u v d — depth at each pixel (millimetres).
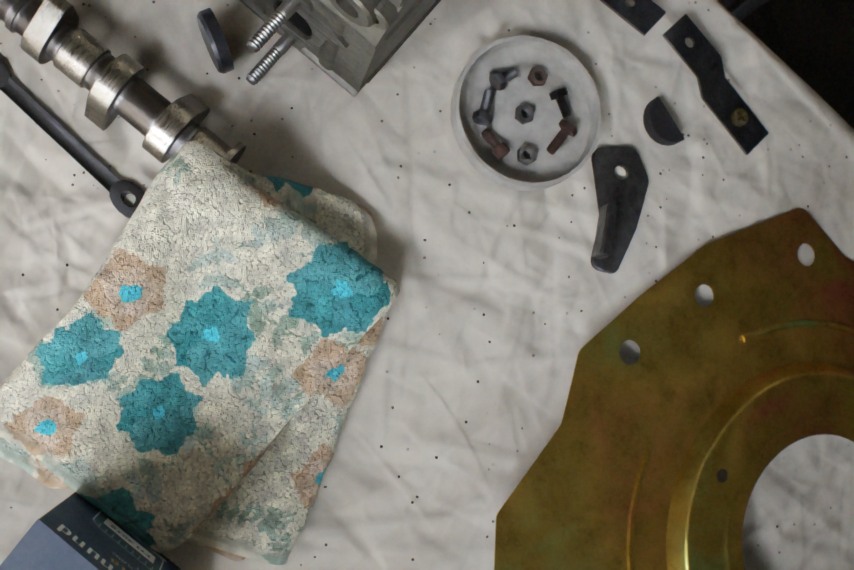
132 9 576
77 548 433
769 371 547
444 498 551
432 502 551
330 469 552
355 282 526
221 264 521
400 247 563
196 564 548
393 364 558
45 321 560
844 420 533
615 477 537
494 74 560
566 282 561
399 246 563
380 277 530
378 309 527
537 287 561
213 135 543
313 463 539
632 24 563
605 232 544
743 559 519
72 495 517
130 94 540
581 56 573
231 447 524
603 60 573
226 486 521
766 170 567
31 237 564
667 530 533
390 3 452
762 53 571
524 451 553
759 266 557
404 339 559
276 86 572
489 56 570
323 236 527
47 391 512
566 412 541
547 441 553
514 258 563
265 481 534
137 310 510
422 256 563
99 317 501
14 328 560
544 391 556
